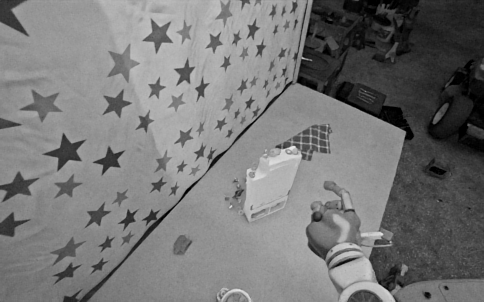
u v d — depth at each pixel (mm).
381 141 1207
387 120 2383
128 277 766
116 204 665
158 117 651
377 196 1000
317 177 1053
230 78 866
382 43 3567
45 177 442
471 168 2031
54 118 412
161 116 661
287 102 1366
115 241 725
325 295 755
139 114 576
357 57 3204
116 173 614
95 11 378
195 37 620
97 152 531
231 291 652
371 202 981
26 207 433
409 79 2931
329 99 1404
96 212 604
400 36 3317
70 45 376
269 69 1122
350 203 402
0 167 371
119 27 429
